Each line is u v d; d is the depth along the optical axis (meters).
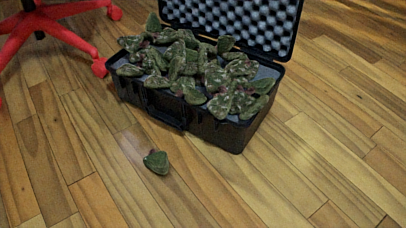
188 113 0.824
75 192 0.773
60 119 0.953
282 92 1.058
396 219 0.723
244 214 0.744
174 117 0.902
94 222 0.717
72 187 0.783
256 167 0.843
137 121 0.954
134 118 0.963
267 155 0.871
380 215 0.734
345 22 1.425
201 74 0.821
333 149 0.887
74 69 1.135
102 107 0.994
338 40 1.305
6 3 1.574
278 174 0.827
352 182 0.806
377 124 0.958
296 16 0.818
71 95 1.033
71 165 0.832
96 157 0.855
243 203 0.766
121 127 0.936
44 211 0.729
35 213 0.723
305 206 0.758
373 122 0.964
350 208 0.751
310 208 0.754
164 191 0.786
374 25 1.422
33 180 0.791
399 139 0.914
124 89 0.953
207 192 0.787
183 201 0.767
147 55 0.871
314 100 1.033
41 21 1.075
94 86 1.067
